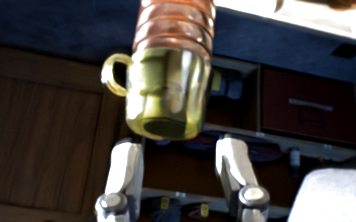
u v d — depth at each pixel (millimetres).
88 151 2258
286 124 2122
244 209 148
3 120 2207
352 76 2299
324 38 1985
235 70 2290
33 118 2252
